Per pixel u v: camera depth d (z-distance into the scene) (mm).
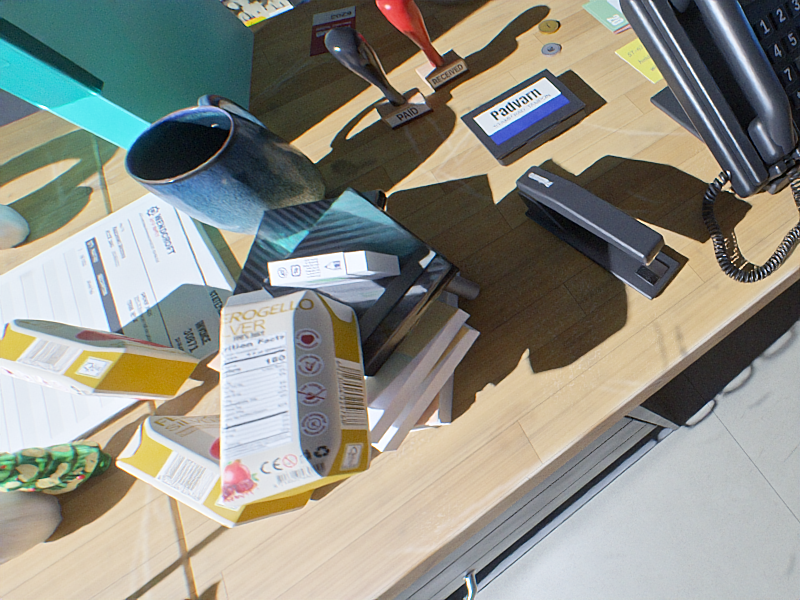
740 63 247
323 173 354
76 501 253
